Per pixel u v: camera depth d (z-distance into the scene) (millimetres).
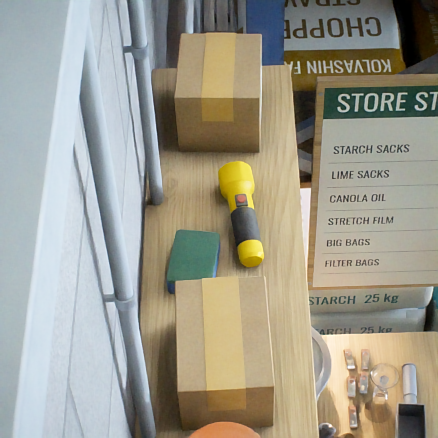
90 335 1001
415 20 2253
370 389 2413
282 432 1337
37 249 449
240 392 1273
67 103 530
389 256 2355
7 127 496
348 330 2900
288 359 1408
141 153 1595
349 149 2087
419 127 2041
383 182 2164
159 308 1469
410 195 2196
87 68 850
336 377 2437
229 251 1531
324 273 2401
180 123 1612
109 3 1225
